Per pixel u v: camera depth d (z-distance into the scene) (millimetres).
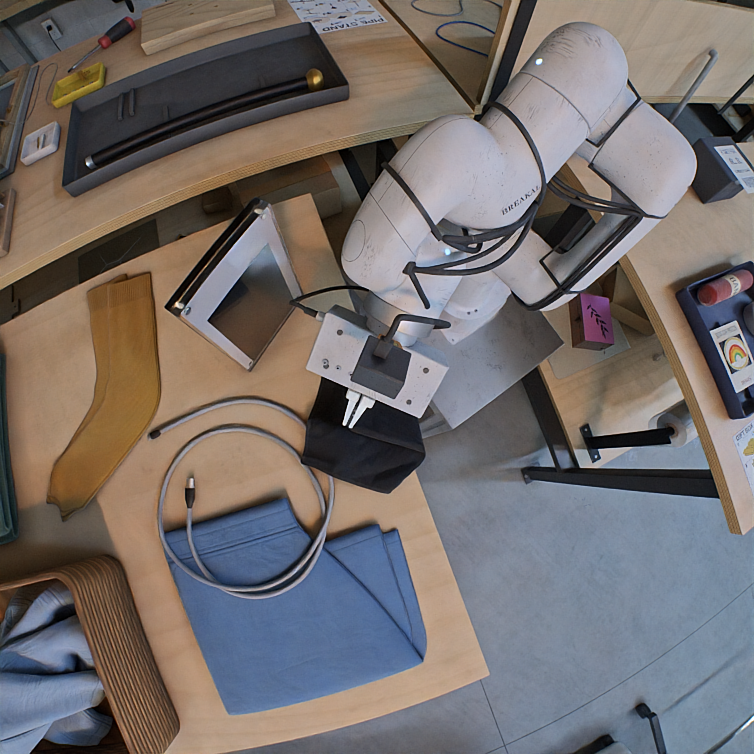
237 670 362
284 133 476
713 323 456
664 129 225
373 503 433
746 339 451
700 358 444
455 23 632
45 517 413
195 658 377
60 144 486
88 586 327
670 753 930
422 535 424
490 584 1139
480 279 508
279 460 444
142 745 277
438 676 379
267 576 394
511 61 465
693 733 946
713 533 1164
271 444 449
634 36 442
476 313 609
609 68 179
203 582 381
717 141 472
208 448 445
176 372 469
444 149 223
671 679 1017
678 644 1053
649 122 228
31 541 402
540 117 212
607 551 1160
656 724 893
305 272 506
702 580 1116
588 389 1004
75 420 449
